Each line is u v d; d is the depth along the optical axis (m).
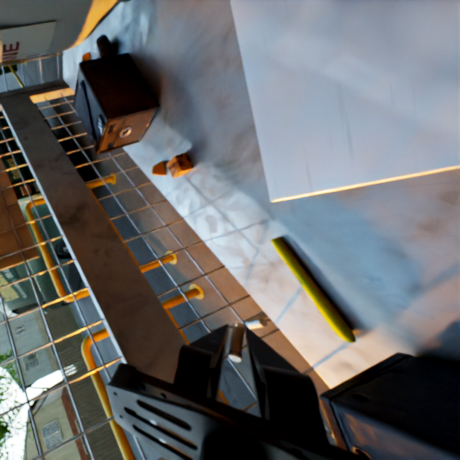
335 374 0.244
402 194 0.161
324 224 0.209
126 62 0.361
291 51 0.183
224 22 0.228
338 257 0.207
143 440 0.144
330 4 0.157
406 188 0.159
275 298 0.278
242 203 0.276
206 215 0.334
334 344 0.235
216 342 0.160
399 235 0.169
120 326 0.306
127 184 1.909
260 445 0.089
